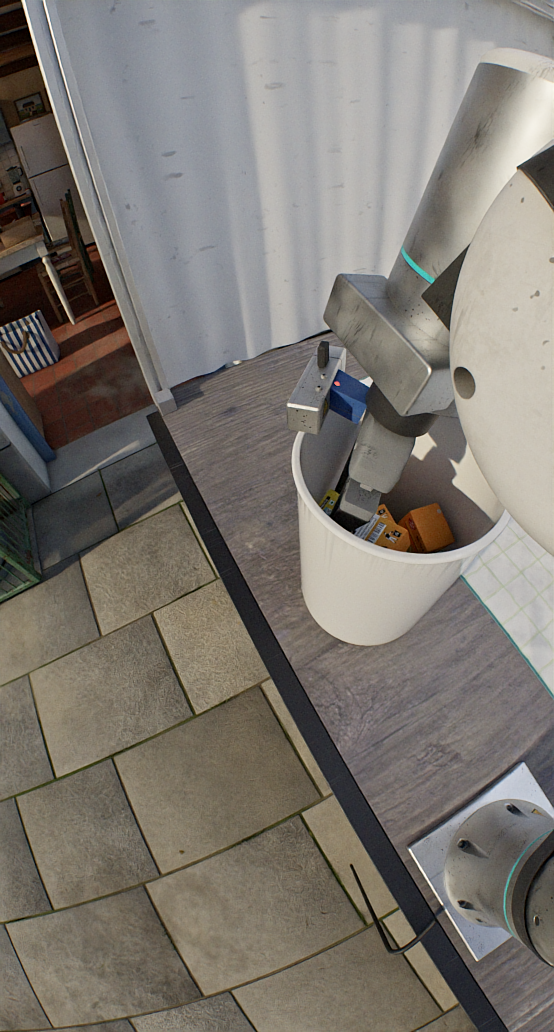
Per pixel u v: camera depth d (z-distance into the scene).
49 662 1.245
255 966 0.687
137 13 0.270
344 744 0.426
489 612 0.494
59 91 0.304
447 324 0.165
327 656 0.490
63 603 1.368
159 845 0.902
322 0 0.315
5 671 1.227
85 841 0.906
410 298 0.180
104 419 1.940
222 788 0.990
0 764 1.038
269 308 0.798
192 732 1.088
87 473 1.731
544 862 0.203
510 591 0.506
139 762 1.043
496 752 0.393
